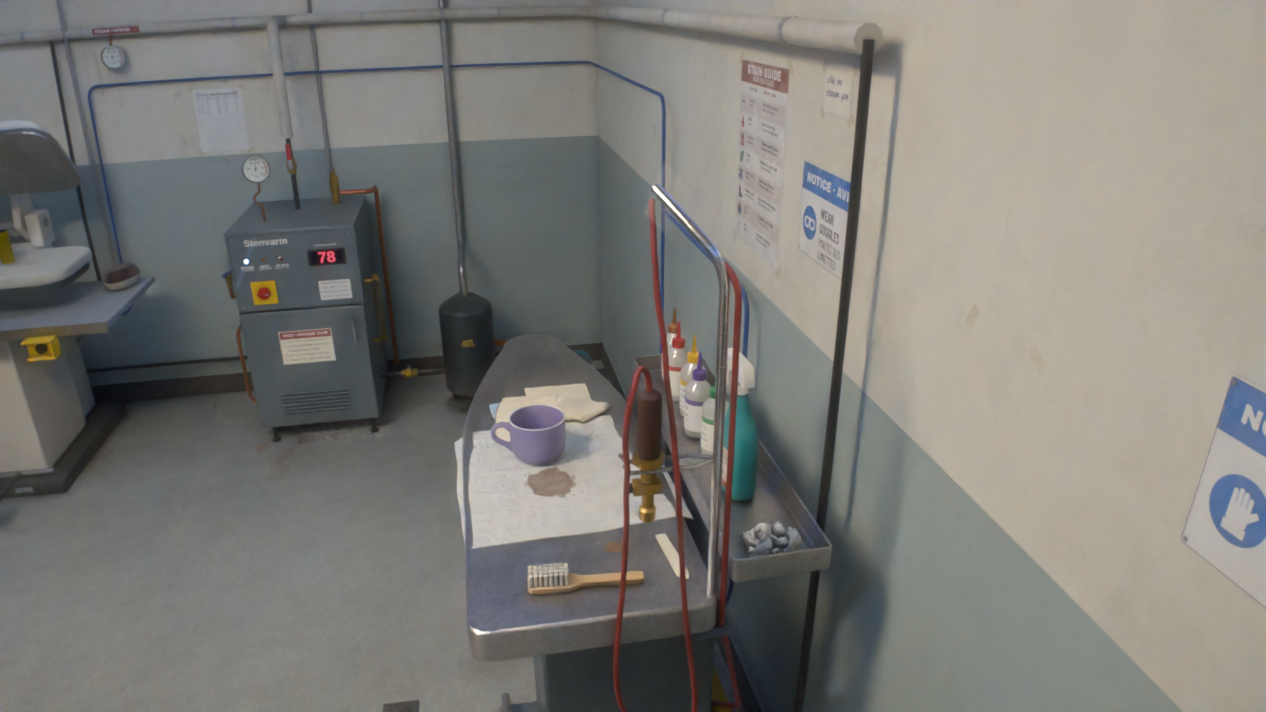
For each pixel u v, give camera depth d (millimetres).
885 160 1282
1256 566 678
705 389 1669
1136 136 778
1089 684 907
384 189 3929
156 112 3590
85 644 2505
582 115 3970
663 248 2677
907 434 1290
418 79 3760
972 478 1119
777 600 1970
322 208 3625
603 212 4052
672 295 2775
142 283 3397
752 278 1960
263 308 3423
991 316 1047
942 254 1147
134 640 2529
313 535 3055
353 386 3621
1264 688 676
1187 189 724
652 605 1303
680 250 2616
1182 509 761
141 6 3407
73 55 3425
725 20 1730
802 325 1680
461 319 3756
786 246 1728
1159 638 798
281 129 3464
